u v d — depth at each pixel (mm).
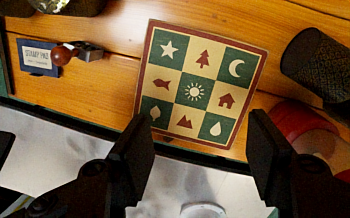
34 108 428
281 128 250
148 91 308
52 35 297
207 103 304
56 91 340
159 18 270
